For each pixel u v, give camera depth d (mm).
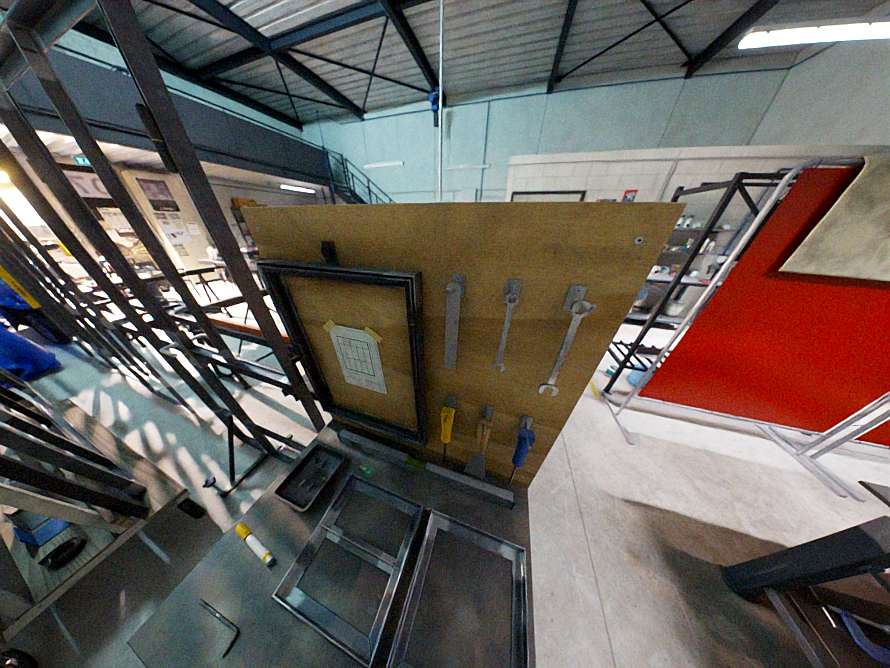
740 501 1206
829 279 973
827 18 2928
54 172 562
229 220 5880
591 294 269
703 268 3269
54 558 732
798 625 689
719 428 1676
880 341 1011
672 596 881
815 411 1270
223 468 1329
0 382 1837
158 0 3021
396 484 563
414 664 322
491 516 504
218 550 432
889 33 1247
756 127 4190
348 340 483
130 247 4317
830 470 1357
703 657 738
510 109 5322
